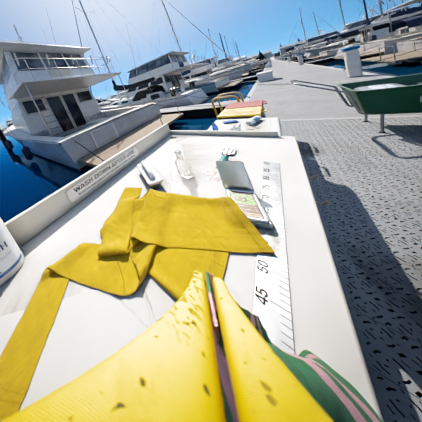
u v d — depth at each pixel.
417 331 0.509
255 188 0.435
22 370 0.220
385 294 0.600
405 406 0.413
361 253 0.724
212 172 0.554
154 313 0.244
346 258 0.720
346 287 0.636
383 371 0.462
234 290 0.247
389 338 0.509
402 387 0.436
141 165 0.671
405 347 0.489
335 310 0.204
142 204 0.467
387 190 0.976
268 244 0.289
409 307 0.556
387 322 0.538
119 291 0.280
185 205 0.433
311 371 0.054
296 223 0.320
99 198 0.571
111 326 0.242
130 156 0.790
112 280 0.300
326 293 0.220
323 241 0.279
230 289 0.249
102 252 0.352
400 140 1.371
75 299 0.288
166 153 0.803
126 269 0.313
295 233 0.303
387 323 0.539
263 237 0.309
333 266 0.245
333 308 0.206
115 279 0.301
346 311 0.202
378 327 0.533
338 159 1.335
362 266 0.683
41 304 0.291
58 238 0.437
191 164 0.640
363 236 0.783
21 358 0.231
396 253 0.696
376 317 0.553
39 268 0.364
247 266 0.272
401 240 0.733
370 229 0.807
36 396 0.198
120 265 0.323
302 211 0.341
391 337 0.512
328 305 0.210
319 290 0.225
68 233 0.446
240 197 0.394
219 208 0.392
